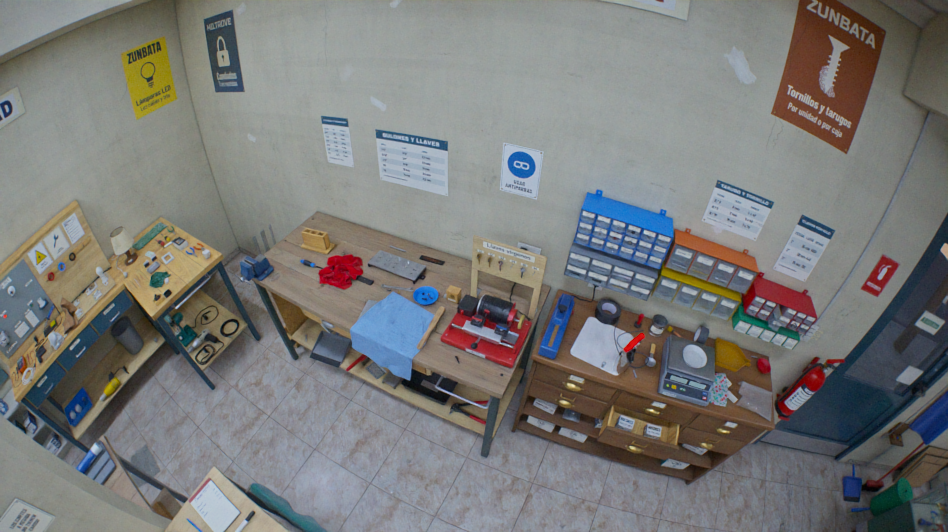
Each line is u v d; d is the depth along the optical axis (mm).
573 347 1623
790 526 1372
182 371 2305
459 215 1910
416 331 1676
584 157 1436
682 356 1452
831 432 1573
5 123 849
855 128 768
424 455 2057
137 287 1797
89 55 1299
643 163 1333
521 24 1204
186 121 2383
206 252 2012
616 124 1292
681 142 1208
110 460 966
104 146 1720
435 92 1538
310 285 1876
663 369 1458
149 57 1797
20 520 271
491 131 1548
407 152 1804
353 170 2041
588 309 1803
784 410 1466
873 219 877
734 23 845
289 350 2448
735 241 1312
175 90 2160
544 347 1544
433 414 2280
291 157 2211
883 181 778
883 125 677
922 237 727
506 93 1411
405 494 1854
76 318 1486
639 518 1689
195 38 1911
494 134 1551
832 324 1219
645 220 1379
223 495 1001
